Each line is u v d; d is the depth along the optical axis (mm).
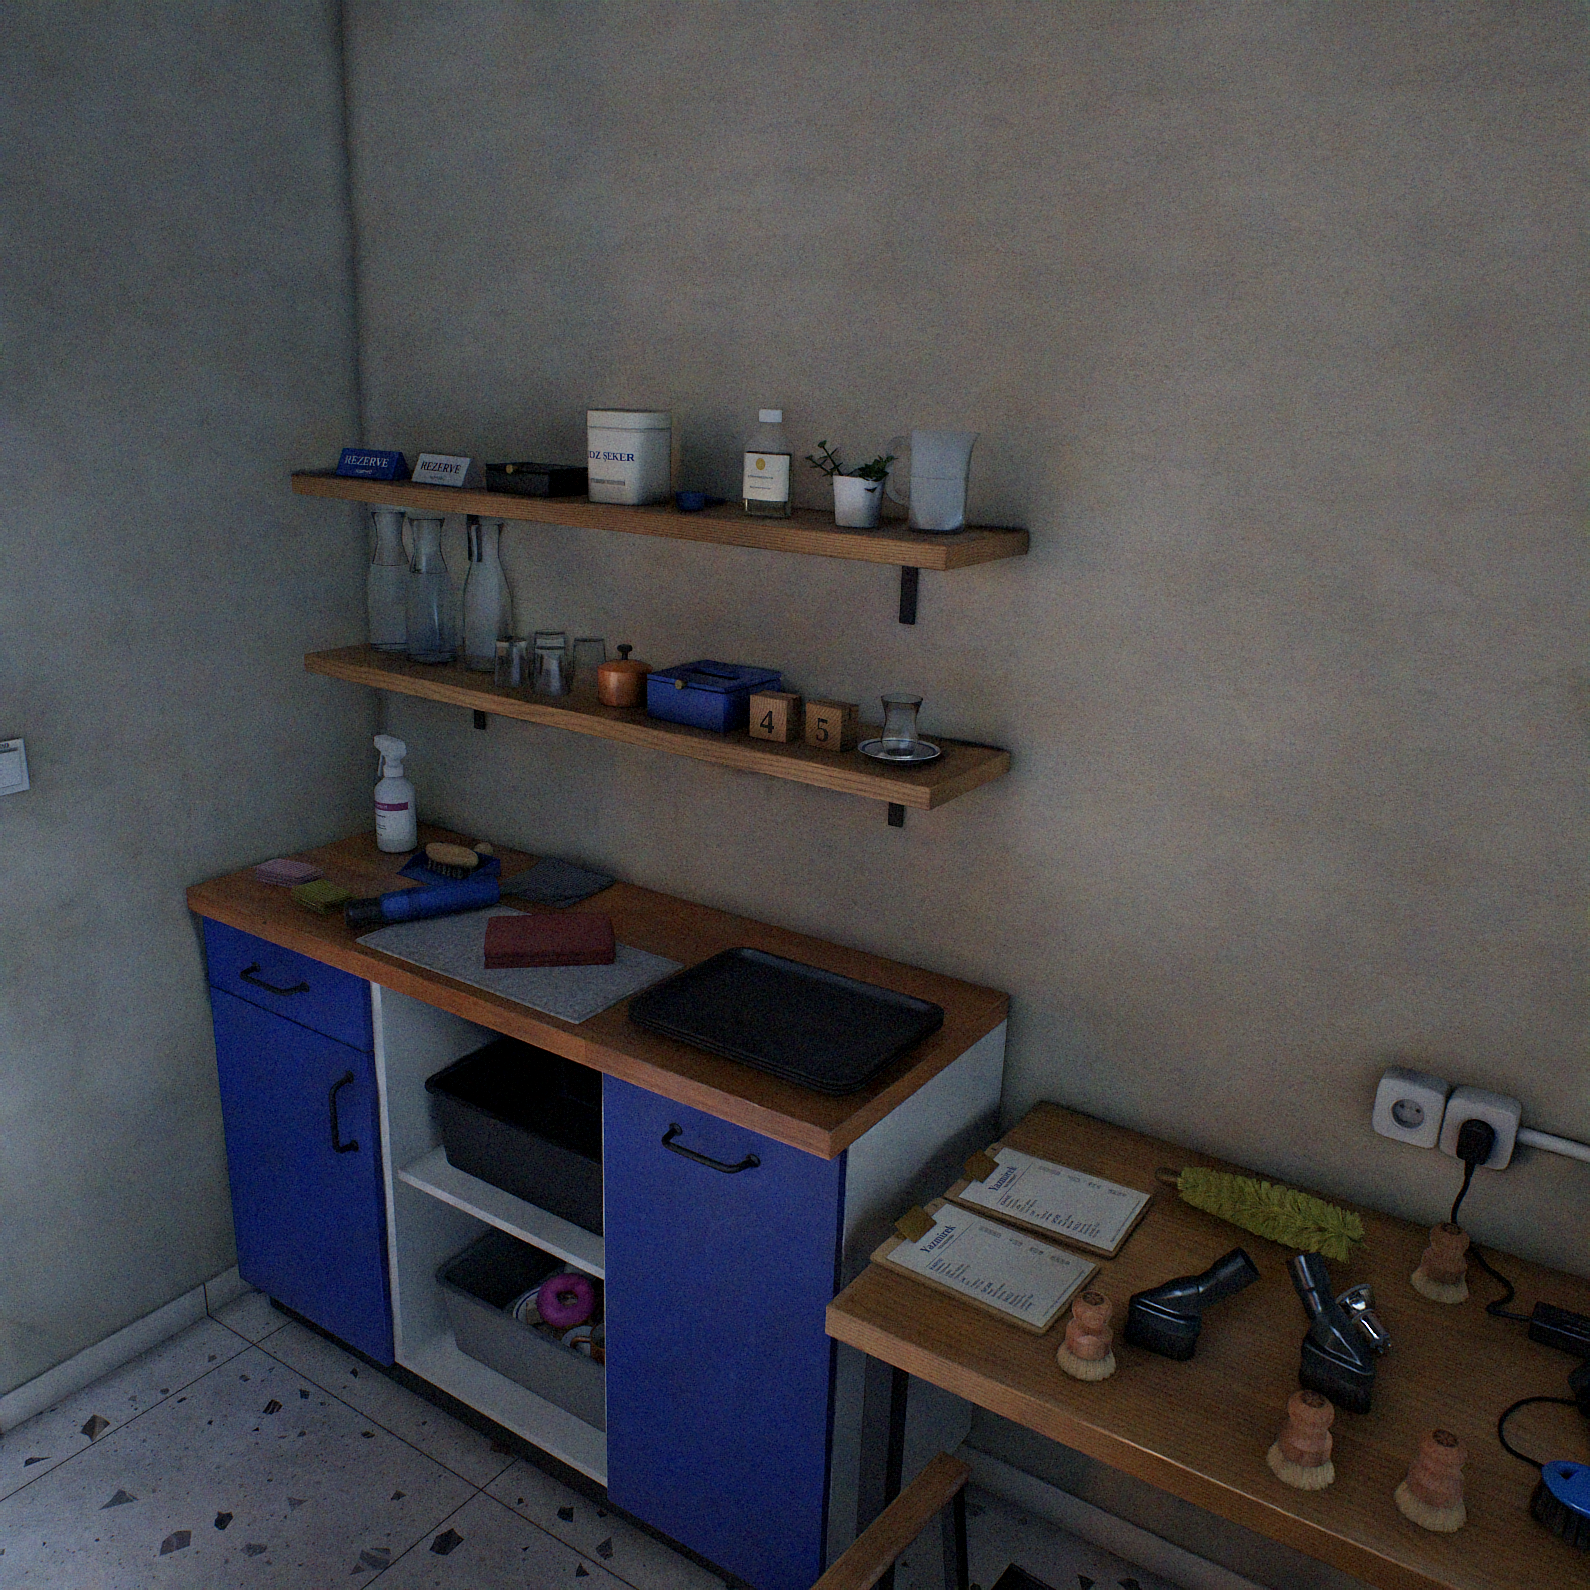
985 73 1782
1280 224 1629
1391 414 1609
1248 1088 1902
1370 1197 1840
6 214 1998
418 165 2361
